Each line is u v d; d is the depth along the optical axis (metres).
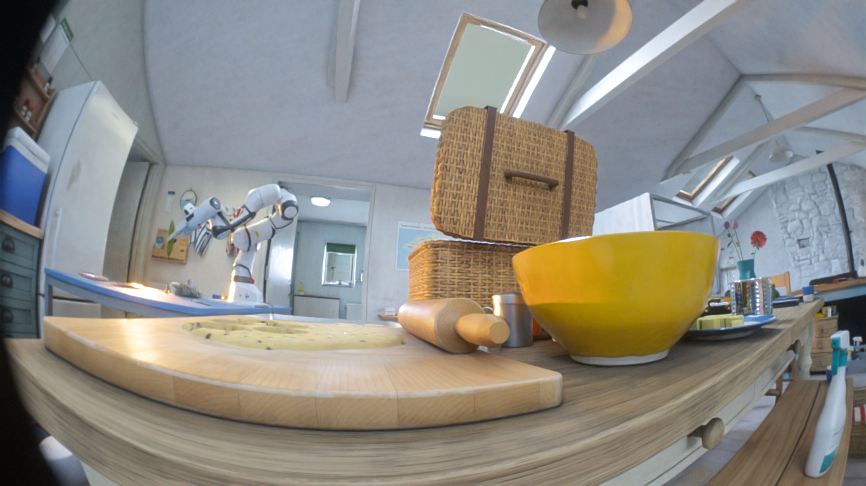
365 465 0.092
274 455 0.080
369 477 0.083
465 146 0.639
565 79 2.287
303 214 4.619
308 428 0.113
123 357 0.067
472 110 0.641
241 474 0.060
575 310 0.267
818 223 3.196
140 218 1.507
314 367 0.168
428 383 0.160
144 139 1.335
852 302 1.367
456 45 2.049
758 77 2.109
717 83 2.405
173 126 1.571
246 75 1.587
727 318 0.364
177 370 0.087
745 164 3.523
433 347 0.317
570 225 0.762
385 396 0.133
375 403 0.130
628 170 3.318
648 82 2.378
